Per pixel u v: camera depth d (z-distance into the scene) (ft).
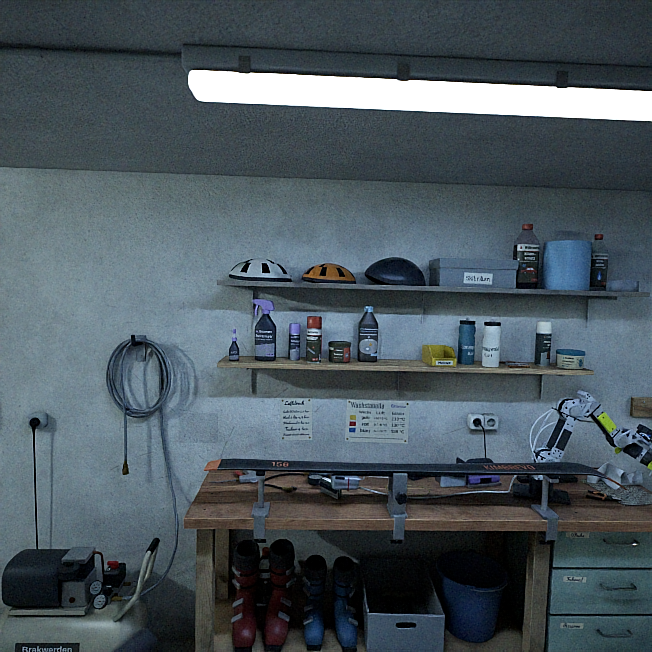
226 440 7.509
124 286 7.291
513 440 7.697
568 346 7.633
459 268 6.756
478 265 6.739
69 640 6.468
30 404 7.350
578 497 6.586
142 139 5.555
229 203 7.274
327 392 7.524
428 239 7.431
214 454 7.516
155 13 2.965
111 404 7.400
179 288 7.327
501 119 4.601
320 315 7.441
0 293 7.224
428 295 7.488
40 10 2.967
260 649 6.398
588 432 7.739
